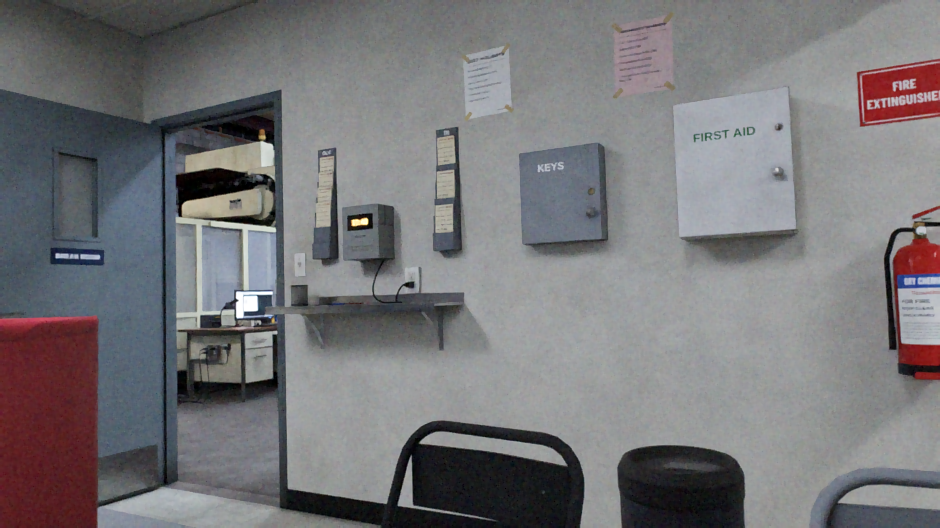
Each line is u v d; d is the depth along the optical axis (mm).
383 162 2903
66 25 3350
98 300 3268
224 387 7578
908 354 1833
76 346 384
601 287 2410
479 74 2683
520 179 2489
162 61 3655
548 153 2438
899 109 1983
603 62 2433
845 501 2019
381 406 2867
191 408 6148
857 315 2019
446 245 2667
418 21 2837
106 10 3358
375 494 2867
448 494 1198
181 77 3573
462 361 2680
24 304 2967
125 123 3444
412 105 2838
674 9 2315
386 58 2913
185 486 3544
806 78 2108
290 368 3127
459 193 2708
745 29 2200
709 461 444
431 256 2767
